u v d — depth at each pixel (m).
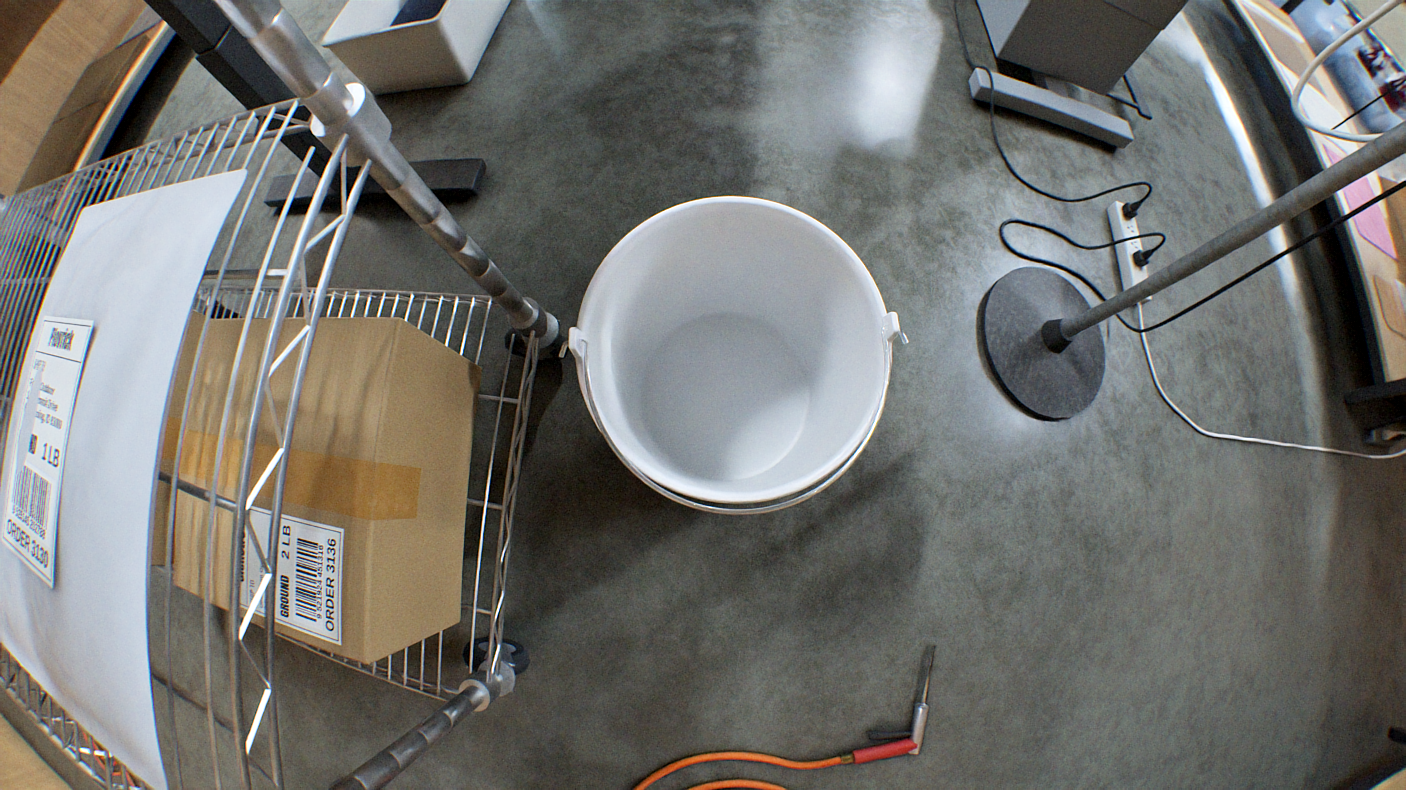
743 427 0.727
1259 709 0.568
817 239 0.505
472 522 0.702
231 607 0.161
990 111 0.832
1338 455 0.690
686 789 0.607
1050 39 0.737
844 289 0.529
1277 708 0.561
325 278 0.225
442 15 0.696
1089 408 0.732
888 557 0.688
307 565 0.333
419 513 0.420
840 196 0.816
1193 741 0.572
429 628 0.423
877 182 0.823
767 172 0.826
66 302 0.154
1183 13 1.057
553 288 0.781
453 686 0.644
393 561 0.372
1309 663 0.575
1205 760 0.557
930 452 0.721
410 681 0.644
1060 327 0.691
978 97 0.849
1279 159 0.909
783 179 0.823
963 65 0.900
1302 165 0.915
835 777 0.612
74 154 0.723
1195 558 0.663
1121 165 0.853
